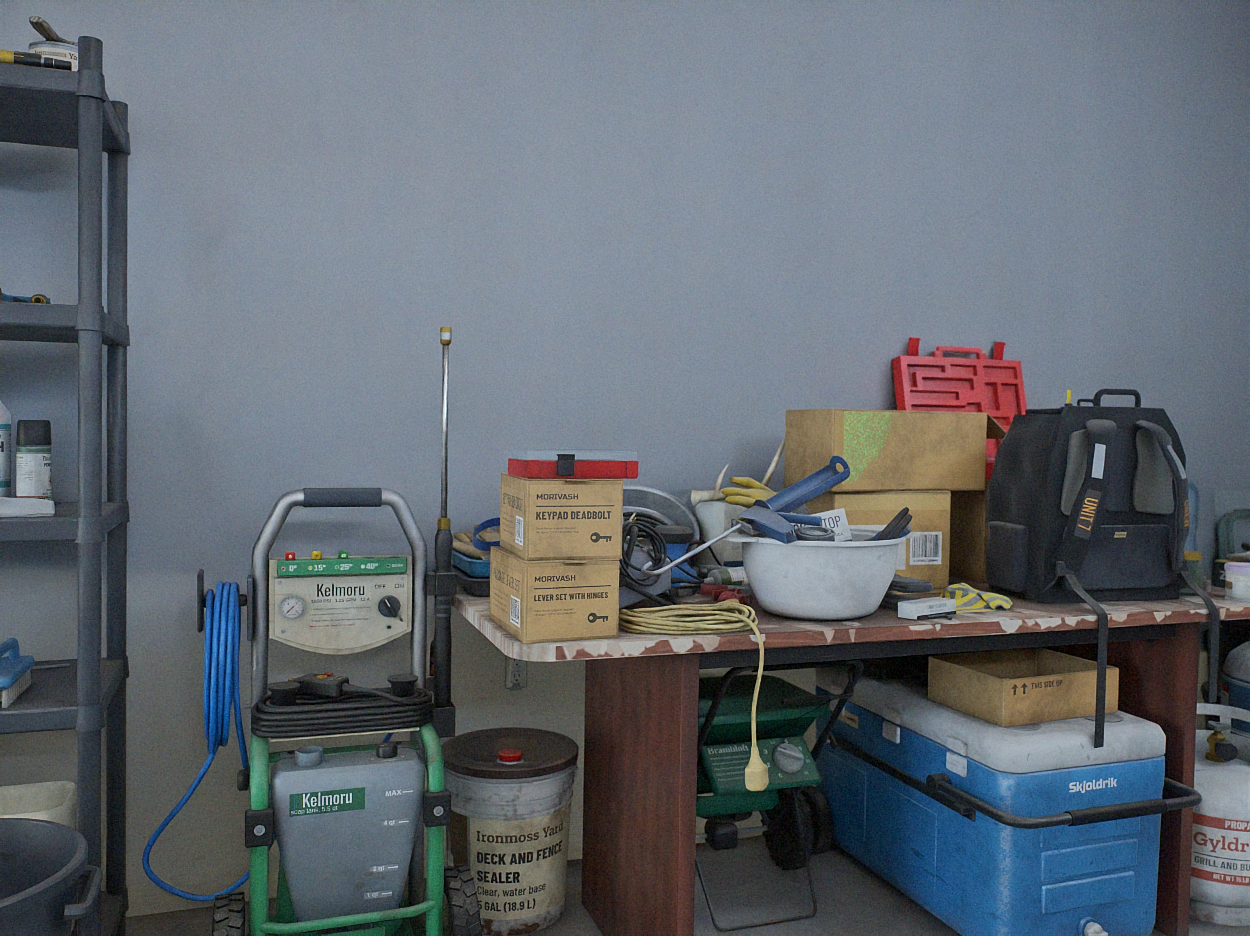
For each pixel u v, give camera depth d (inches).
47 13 86.27
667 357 106.01
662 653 71.13
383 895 74.86
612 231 103.55
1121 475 89.63
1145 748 85.97
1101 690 83.92
